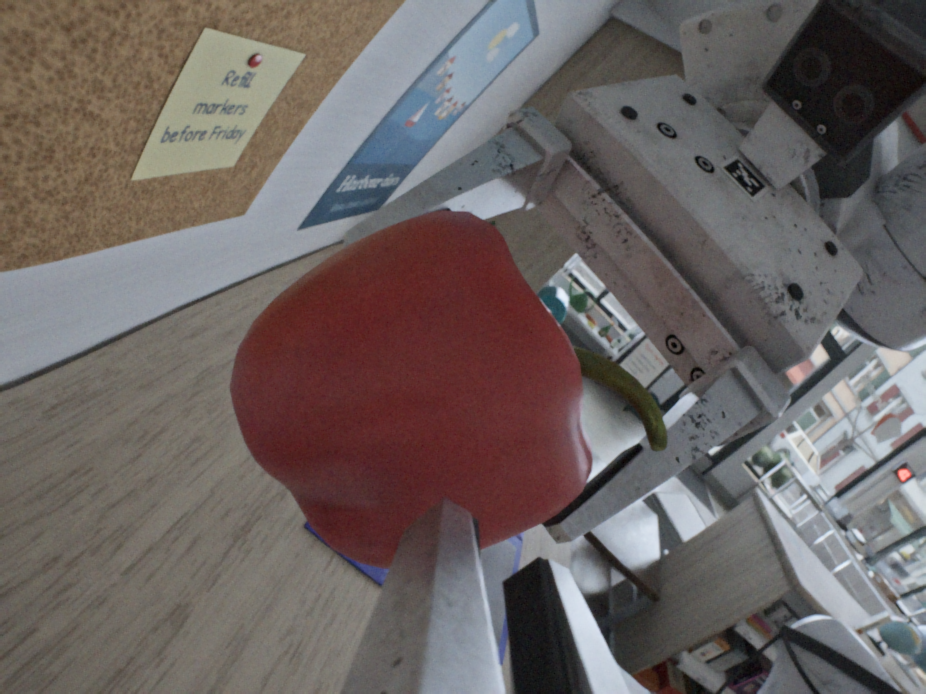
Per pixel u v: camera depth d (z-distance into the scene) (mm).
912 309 206
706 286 147
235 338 473
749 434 5100
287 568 341
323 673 295
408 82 493
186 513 310
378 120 518
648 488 115
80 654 208
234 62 234
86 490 264
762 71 173
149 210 274
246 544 330
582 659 57
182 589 269
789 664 464
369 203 772
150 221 284
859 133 125
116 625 227
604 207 159
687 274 150
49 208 197
